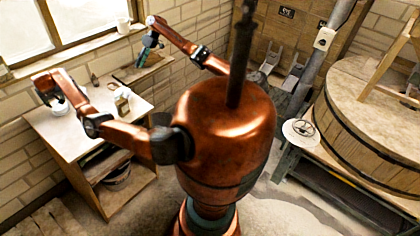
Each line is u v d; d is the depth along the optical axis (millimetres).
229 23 2739
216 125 780
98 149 1452
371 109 1679
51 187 1908
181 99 871
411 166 1452
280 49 2454
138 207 2010
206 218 1349
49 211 1843
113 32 1707
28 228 1731
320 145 1913
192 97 866
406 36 1366
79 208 1966
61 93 1225
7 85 1276
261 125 804
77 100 1049
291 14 2212
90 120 959
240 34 653
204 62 1231
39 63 1401
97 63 1668
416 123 1620
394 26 2214
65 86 1071
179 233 1650
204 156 797
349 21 1962
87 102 1060
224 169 819
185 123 795
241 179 885
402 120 1629
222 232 1434
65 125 1408
